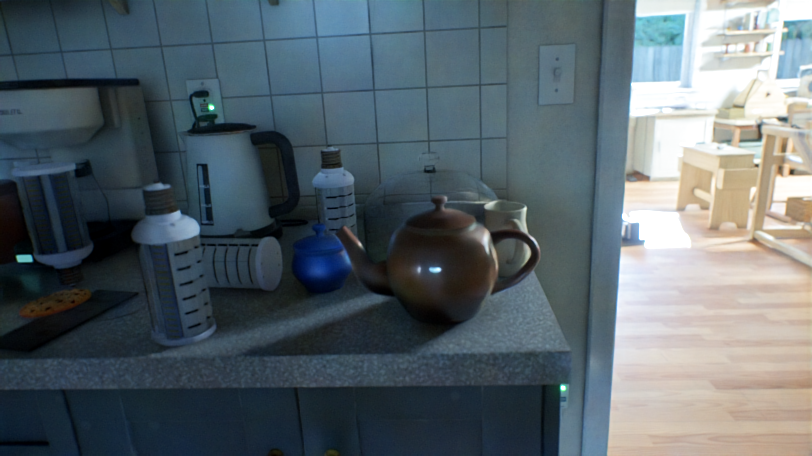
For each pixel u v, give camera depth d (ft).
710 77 19.248
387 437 2.129
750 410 6.123
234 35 3.433
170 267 1.923
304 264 2.338
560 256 3.755
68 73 3.566
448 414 2.052
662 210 14.856
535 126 3.509
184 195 3.764
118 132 3.269
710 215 12.868
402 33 3.368
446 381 1.861
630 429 5.906
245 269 2.377
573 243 3.722
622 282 9.987
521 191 3.639
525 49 3.377
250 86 3.520
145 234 1.873
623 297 9.329
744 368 6.971
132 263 2.974
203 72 3.512
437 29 3.349
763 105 18.134
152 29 3.452
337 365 1.868
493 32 3.335
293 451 2.144
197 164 3.001
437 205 2.034
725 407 6.200
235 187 3.039
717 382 6.695
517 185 3.629
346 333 2.013
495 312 2.127
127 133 3.275
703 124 17.868
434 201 2.022
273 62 3.467
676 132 17.994
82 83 2.858
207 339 2.021
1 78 3.603
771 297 9.028
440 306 1.943
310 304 2.295
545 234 3.716
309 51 3.434
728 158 12.424
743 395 6.406
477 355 1.825
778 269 10.226
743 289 9.405
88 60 3.534
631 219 14.126
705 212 14.434
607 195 3.561
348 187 2.766
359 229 3.427
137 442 2.209
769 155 11.484
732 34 18.279
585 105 3.453
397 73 3.440
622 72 3.346
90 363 1.927
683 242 12.073
